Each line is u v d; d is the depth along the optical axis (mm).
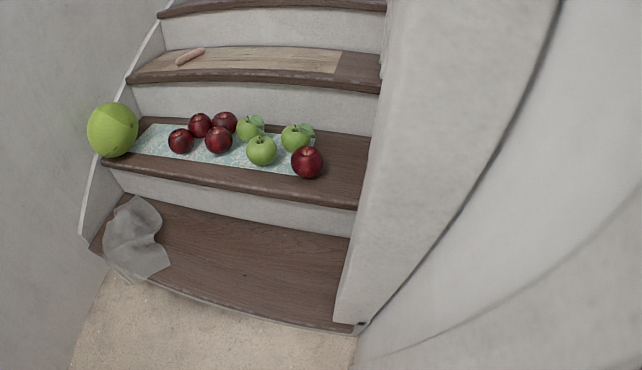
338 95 673
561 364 54
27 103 350
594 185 71
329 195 593
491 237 157
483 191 180
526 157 127
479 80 120
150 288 736
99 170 664
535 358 70
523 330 84
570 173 88
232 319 705
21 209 374
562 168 94
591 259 57
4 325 235
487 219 167
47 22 318
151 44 766
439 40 110
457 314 177
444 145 157
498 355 95
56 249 508
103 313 633
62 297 508
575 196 83
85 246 640
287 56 732
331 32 759
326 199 587
